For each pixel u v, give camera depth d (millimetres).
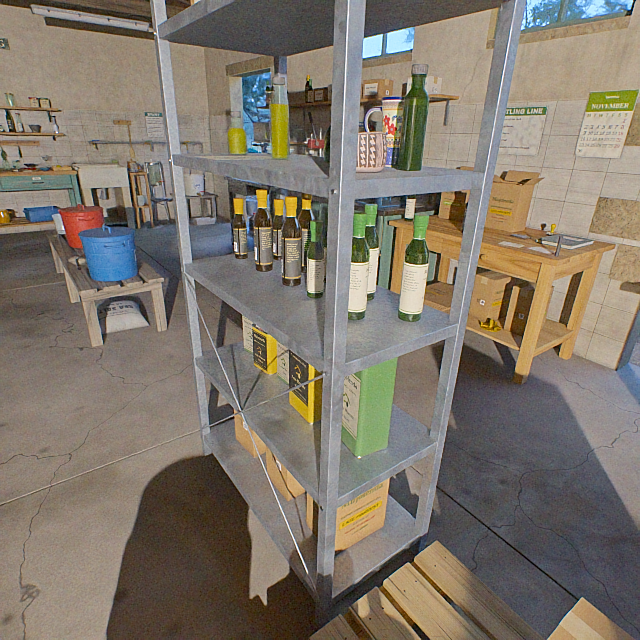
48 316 3320
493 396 2435
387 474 1173
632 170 2430
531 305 2382
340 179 728
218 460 1779
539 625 1294
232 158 1246
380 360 974
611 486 1821
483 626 1160
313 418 1339
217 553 1490
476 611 1195
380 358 972
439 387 1222
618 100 2404
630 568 1474
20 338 2965
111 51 5816
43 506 1658
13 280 4076
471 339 3115
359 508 1340
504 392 2476
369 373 1095
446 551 1366
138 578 1401
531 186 2738
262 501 1555
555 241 2470
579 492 1786
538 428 2175
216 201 7378
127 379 2511
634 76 2330
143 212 6693
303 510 1522
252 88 15469
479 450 2012
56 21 5378
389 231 3233
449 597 1292
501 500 1737
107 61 5829
